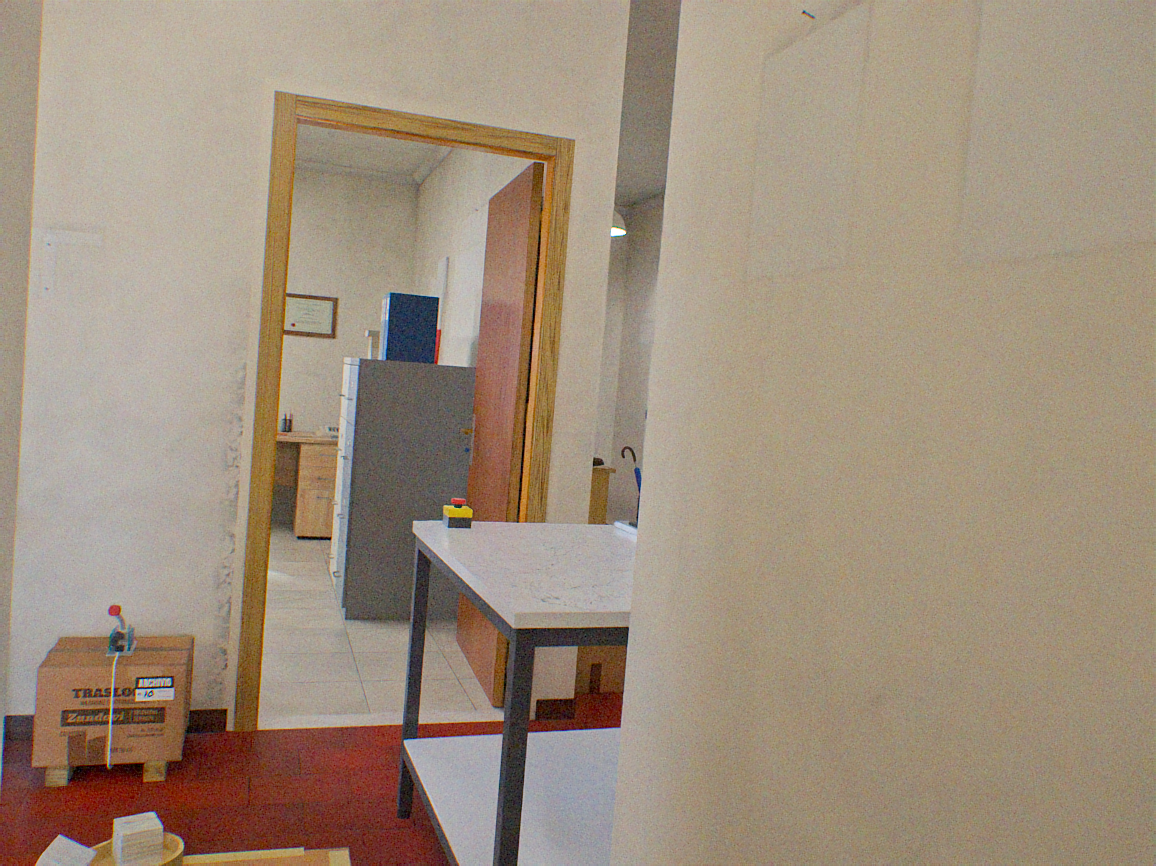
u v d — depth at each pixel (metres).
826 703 1.114
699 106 1.555
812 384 1.184
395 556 4.936
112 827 2.607
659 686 1.563
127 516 3.186
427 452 4.950
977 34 0.942
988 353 0.900
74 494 3.132
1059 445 0.814
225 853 2.516
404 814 2.791
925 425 0.978
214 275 3.217
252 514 3.295
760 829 1.236
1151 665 0.719
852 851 1.050
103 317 3.123
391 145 6.653
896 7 1.069
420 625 2.768
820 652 1.132
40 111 3.029
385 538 4.914
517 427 3.714
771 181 1.313
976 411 0.910
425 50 3.380
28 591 3.110
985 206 0.916
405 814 2.792
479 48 3.438
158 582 3.229
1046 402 0.830
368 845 2.618
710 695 1.391
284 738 3.304
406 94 3.370
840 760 1.081
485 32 3.440
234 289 3.240
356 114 3.312
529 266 3.685
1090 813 0.762
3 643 1.370
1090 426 0.785
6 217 1.242
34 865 2.391
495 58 3.458
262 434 3.288
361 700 3.734
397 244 7.710
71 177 3.068
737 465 1.356
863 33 1.127
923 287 0.995
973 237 0.929
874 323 1.071
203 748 3.168
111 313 3.130
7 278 1.266
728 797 1.321
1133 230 0.757
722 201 1.453
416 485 4.944
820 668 1.130
